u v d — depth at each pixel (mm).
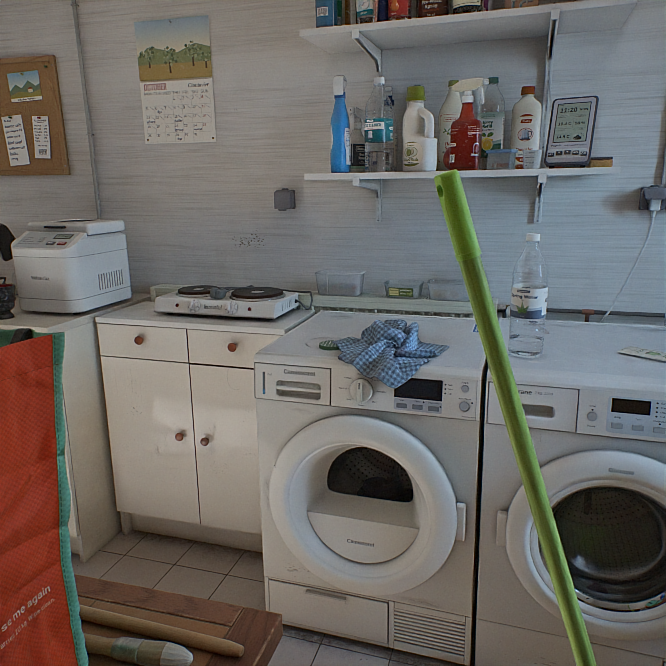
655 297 1908
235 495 2083
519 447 643
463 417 1471
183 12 2152
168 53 2200
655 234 1867
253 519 2083
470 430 1483
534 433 1437
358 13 1720
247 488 2061
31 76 2384
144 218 2394
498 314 2065
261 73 2118
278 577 1764
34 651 572
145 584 2022
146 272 2450
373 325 1629
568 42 1819
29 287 2067
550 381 1399
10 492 557
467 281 602
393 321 1723
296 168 2160
